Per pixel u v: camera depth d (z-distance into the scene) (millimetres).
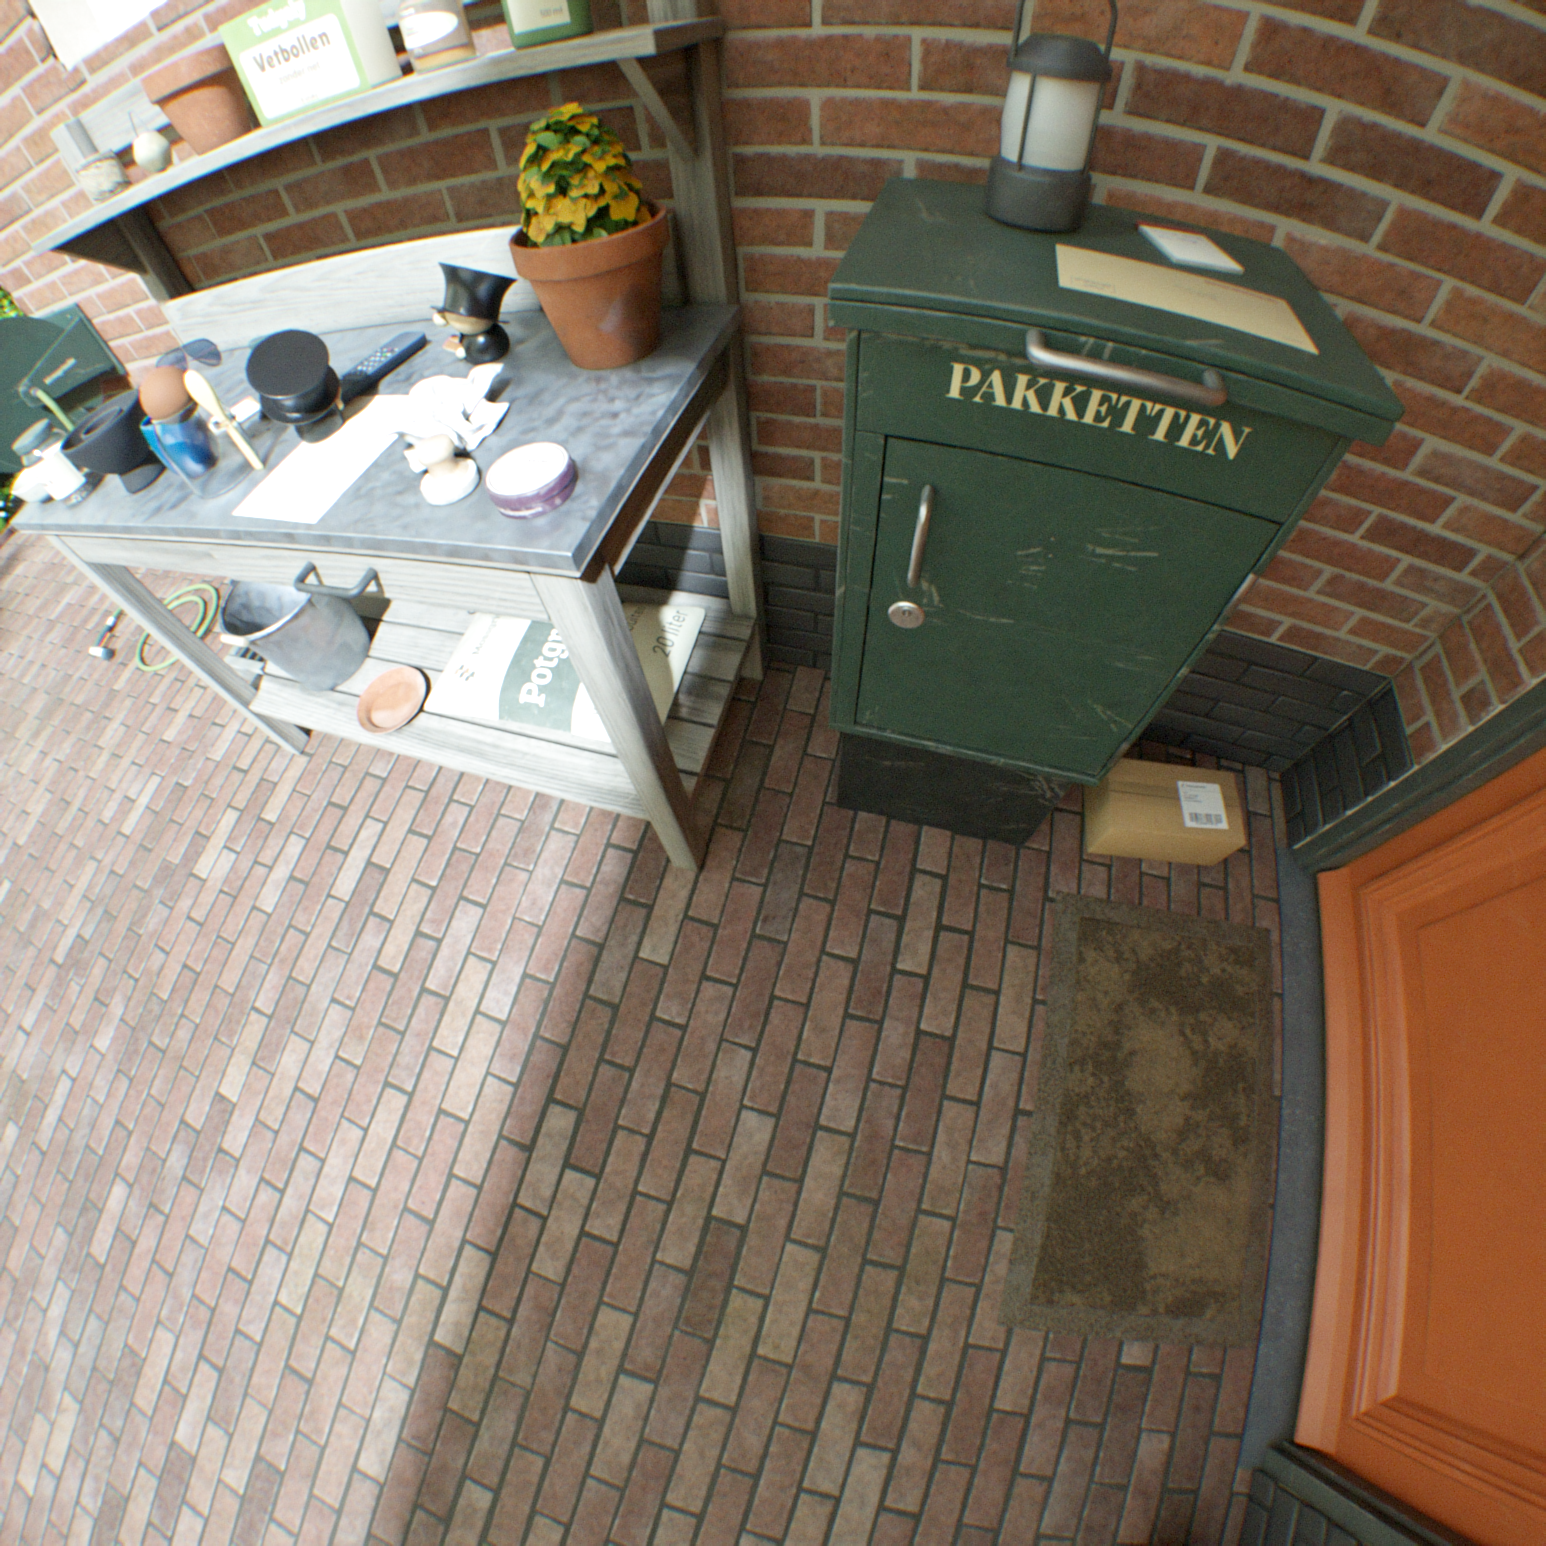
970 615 714
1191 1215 869
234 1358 822
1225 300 404
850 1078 1067
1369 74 330
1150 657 673
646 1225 964
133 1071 1104
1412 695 865
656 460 695
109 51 496
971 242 461
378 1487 725
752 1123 1042
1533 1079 543
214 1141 1034
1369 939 936
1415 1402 509
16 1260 869
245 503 622
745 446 964
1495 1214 527
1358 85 343
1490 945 678
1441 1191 627
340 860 1341
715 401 823
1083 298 400
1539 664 598
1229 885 1165
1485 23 247
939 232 475
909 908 1211
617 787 1130
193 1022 1163
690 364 655
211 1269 905
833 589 1247
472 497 564
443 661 1310
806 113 551
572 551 511
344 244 791
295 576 703
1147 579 584
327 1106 1075
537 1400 815
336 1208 979
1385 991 869
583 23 427
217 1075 1103
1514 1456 345
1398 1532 388
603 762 1157
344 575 671
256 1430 758
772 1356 845
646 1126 1047
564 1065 1108
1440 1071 708
